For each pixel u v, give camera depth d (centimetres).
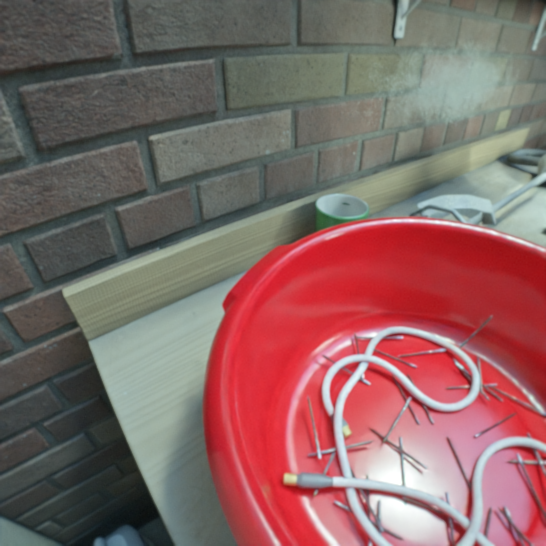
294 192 55.8
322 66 45.3
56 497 57.3
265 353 29.4
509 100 90.9
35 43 25.6
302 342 36.5
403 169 64.8
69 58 27.8
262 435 27.0
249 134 44.3
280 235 52.6
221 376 20.6
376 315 40.9
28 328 38.6
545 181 79.8
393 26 49.6
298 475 26.4
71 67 28.7
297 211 52.1
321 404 33.4
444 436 29.6
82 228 37.1
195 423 32.2
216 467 16.6
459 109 74.2
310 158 53.5
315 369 36.8
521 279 32.6
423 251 36.5
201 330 42.3
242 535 14.0
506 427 29.7
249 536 13.8
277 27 38.4
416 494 24.8
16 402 42.2
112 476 64.2
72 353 44.5
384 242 36.0
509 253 32.6
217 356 21.9
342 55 46.3
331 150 55.5
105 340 40.9
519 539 21.9
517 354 34.7
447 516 24.1
